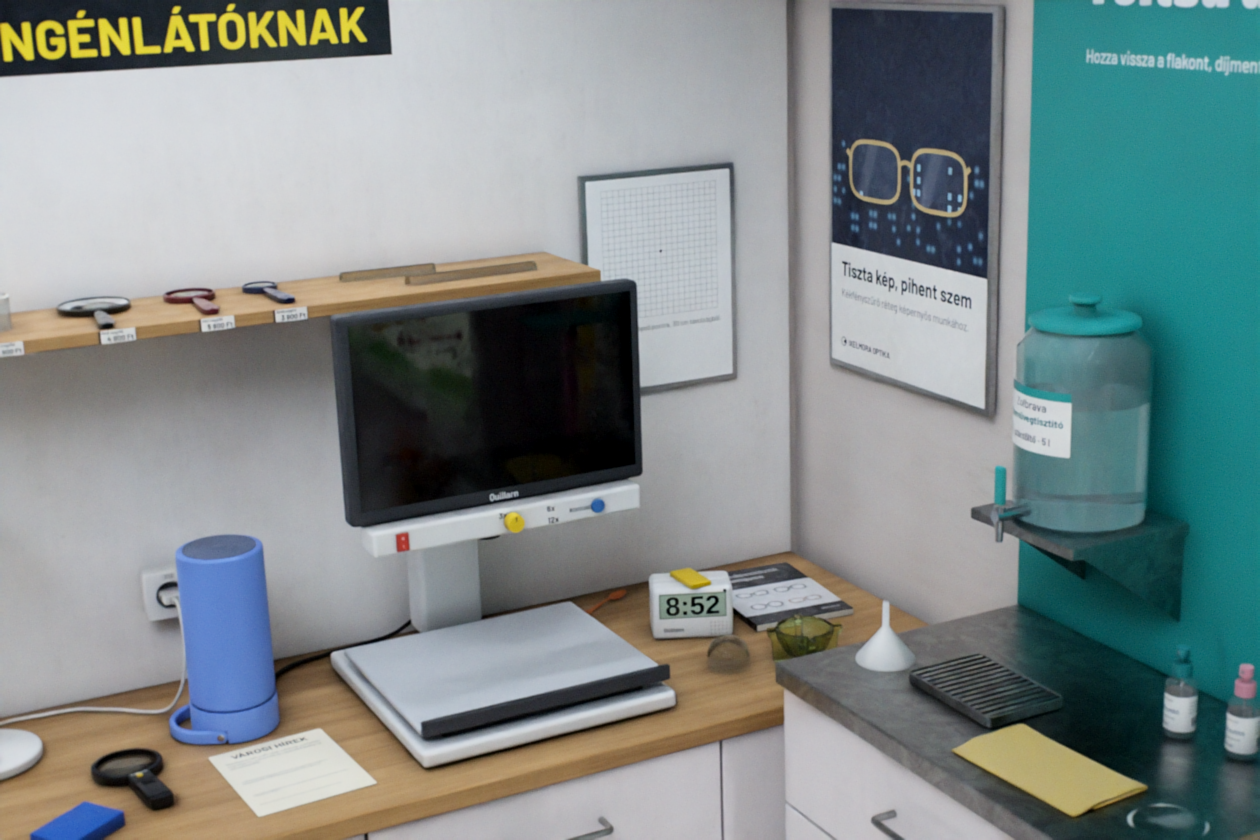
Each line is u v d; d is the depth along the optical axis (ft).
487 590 9.296
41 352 7.966
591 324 7.979
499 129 8.766
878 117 8.831
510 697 7.869
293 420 8.592
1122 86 7.242
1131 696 7.323
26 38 7.649
